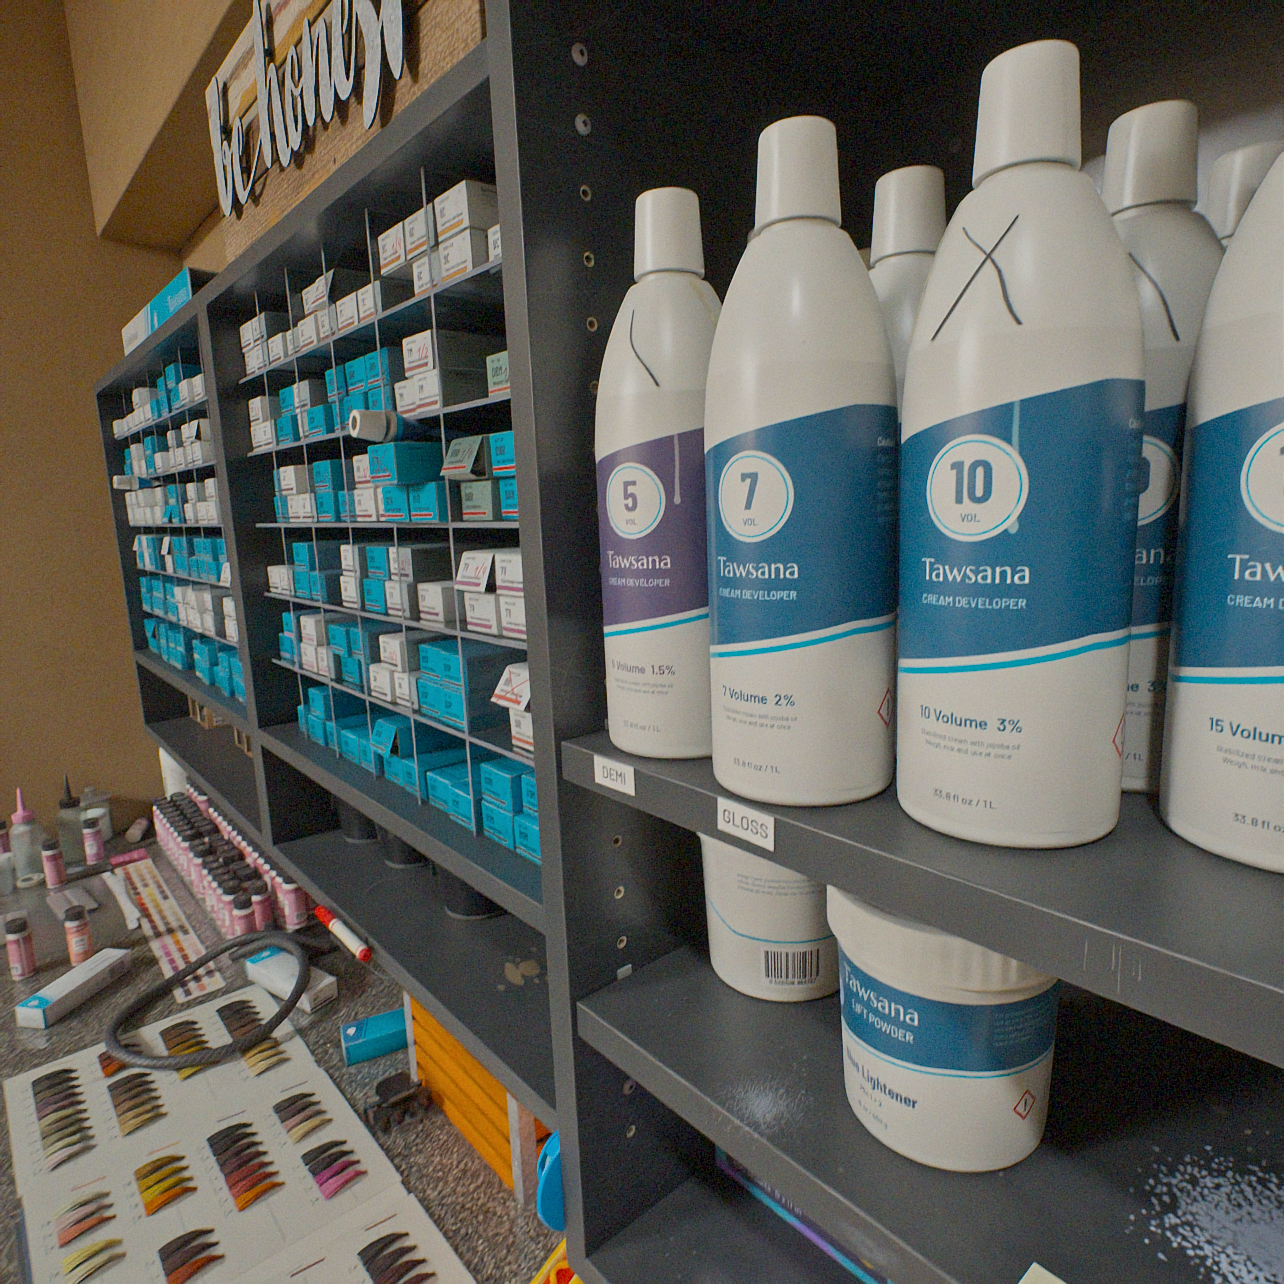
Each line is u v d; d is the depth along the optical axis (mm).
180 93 1242
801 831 322
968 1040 328
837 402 308
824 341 306
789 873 443
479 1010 746
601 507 407
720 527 337
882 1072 351
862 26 459
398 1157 964
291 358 892
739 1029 441
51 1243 863
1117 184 327
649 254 387
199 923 1535
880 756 342
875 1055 352
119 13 1437
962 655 287
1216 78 421
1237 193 364
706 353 377
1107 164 332
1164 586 320
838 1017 448
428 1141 987
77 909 1403
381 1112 999
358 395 784
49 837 1878
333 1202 900
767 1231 511
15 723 1858
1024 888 264
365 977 1337
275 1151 975
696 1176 555
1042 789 284
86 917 1412
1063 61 268
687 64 454
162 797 1902
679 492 380
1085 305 259
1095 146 467
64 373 1850
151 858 1836
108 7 1490
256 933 1379
